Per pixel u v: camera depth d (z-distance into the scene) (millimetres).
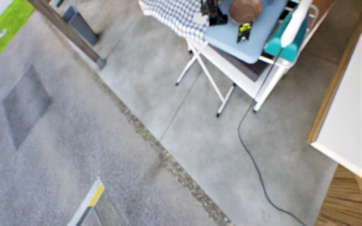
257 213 1087
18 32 3480
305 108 1213
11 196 1872
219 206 1171
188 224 1199
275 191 1097
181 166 1364
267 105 1308
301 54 1363
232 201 1156
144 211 1333
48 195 1706
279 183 1105
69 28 1620
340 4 1405
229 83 1482
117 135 1689
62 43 2716
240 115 1349
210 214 1176
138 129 1632
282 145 1177
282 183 1100
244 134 1287
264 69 1155
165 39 1950
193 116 1483
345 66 436
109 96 1926
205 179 1264
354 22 1315
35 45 3009
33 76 2646
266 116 1281
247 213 1105
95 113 1903
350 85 417
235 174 1210
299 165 1104
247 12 618
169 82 1706
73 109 2051
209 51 1412
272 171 1142
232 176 1211
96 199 1511
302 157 1115
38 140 2060
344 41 1289
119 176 1517
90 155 1712
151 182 1399
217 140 1339
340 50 1275
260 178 1146
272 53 530
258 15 578
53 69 2526
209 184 1243
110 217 1409
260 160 1189
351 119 392
